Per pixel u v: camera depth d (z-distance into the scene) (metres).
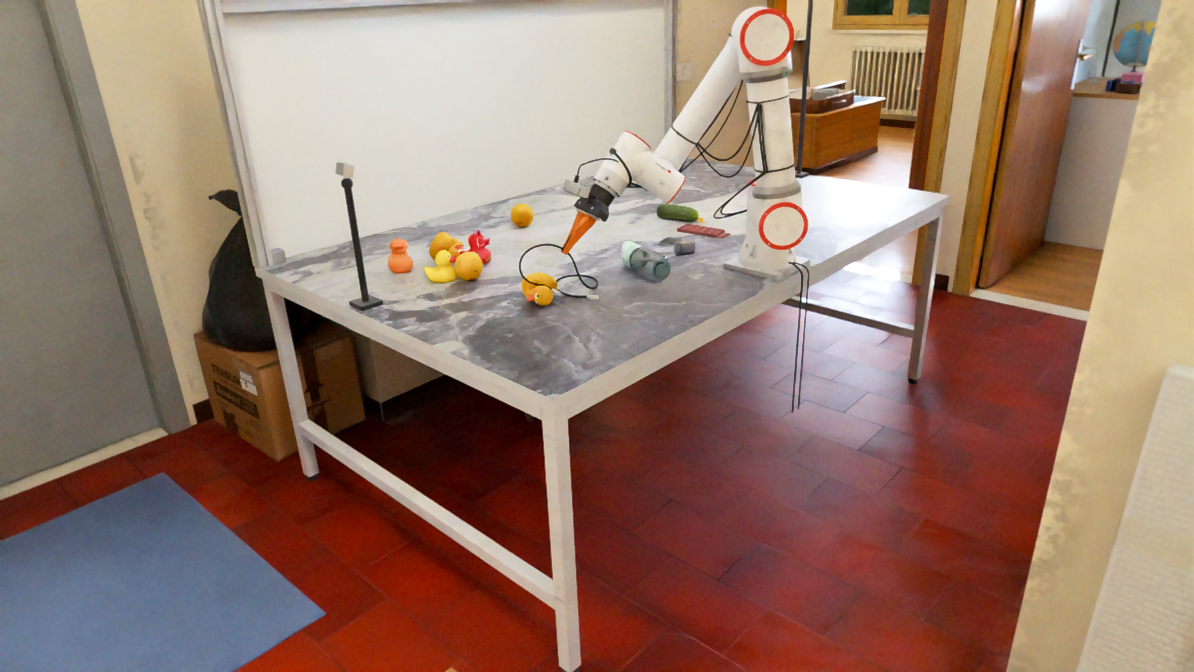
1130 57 4.409
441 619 1.947
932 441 2.615
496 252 2.293
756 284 1.981
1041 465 2.467
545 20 2.799
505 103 2.761
